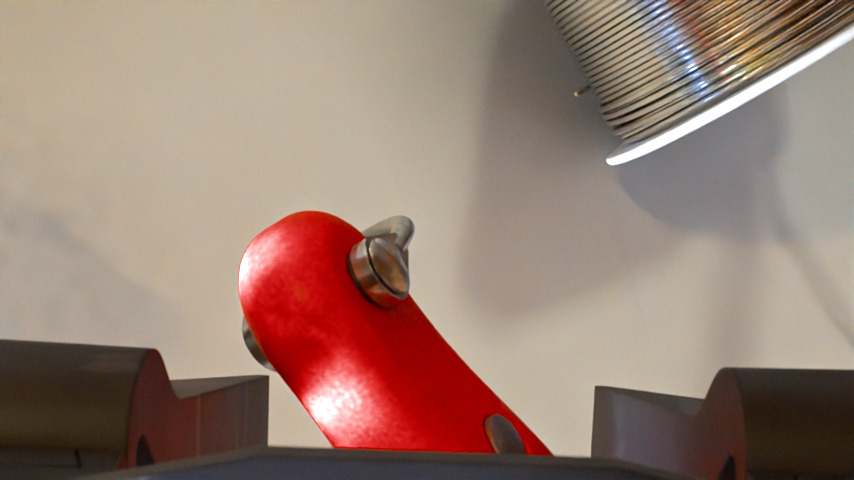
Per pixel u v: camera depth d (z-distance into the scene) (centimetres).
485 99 42.3
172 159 38.0
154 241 37.3
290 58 40.0
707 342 43.8
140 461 19.6
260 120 39.2
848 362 45.9
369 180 40.2
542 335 41.5
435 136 41.4
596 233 42.9
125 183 37.3
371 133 40.5
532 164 42.5
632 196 43.7
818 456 18.5
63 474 17.6
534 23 43.5
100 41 37.8
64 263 36.3
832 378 19.0
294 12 40.3
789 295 45.4
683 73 38.6
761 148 46.2
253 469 14.5
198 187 38.1
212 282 37.8
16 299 35.6
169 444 20.2
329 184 39.7
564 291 42.1
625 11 38.9
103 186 37.1
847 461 18.5
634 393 24.5
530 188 42.3
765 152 46.2
